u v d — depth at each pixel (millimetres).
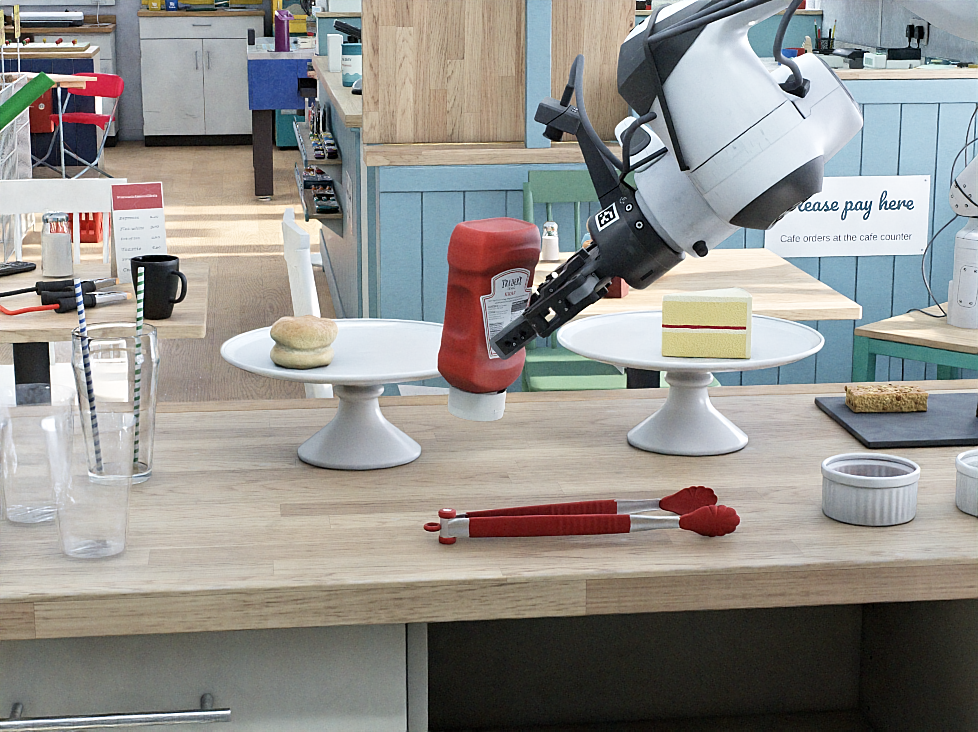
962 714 2019
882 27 7641
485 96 4813
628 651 2316
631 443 2062
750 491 1895
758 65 1463
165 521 1799
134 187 3960
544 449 2047
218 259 8706
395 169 4710
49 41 12901
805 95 1485
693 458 2013
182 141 13223
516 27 4762
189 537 1752
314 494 1885
